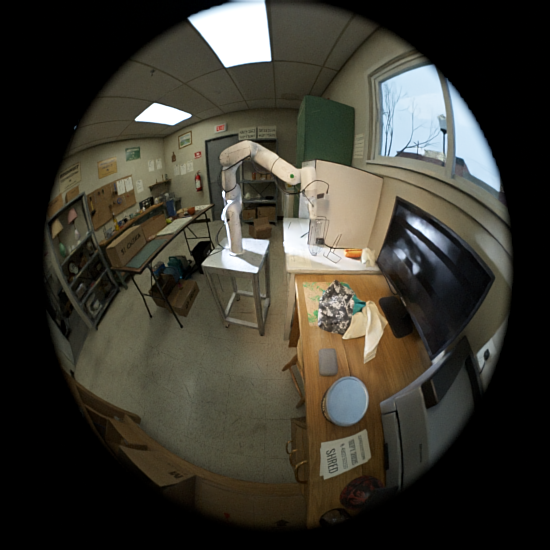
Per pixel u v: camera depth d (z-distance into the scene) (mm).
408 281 388
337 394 245
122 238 626
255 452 435
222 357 1003
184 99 919
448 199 199
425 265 298
